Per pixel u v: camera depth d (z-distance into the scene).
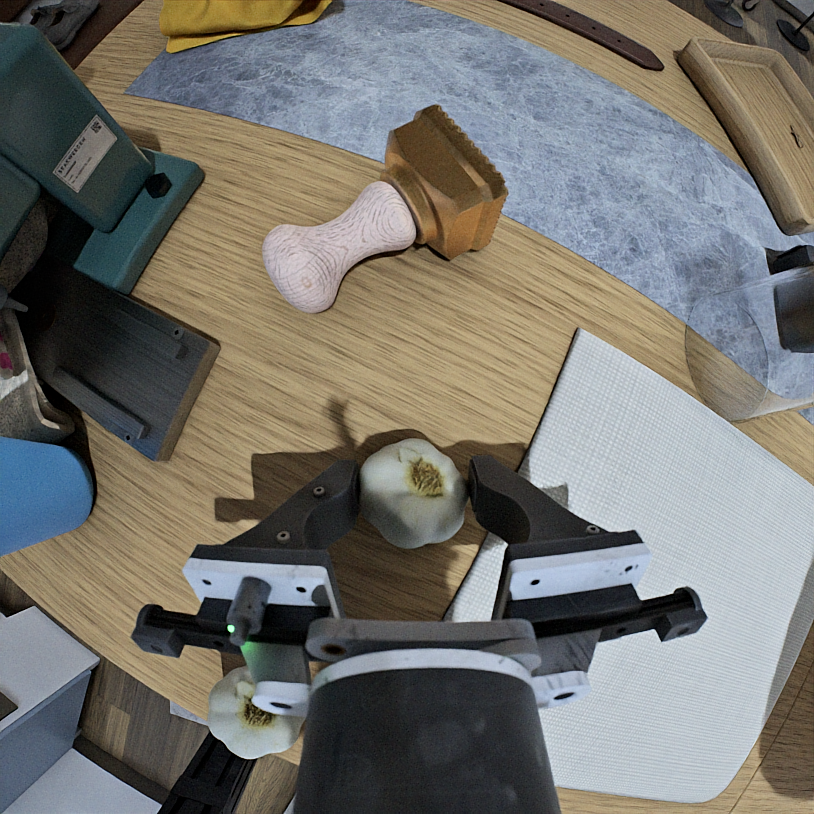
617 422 0.186
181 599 0.171
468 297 0.192
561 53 0.215
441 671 0.063
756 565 0.183
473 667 0.065
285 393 0.183
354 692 0.062
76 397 0.163
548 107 0.207
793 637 0.181
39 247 0.154
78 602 0.166
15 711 0.617
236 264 0.188
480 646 0.076
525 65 0.211
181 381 0.167
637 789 0.167
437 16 0.213
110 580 0.169
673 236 0.203
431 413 0.186
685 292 0.199
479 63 0.209
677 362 0.195
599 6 0.226
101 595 0.167
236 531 0.176
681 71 0.223
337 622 0.077
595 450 0.184
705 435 0.188
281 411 0.182
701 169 0.211
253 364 0.184
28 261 0.150
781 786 0.172
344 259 0.159
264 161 0.194
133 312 0.169
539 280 0.195
